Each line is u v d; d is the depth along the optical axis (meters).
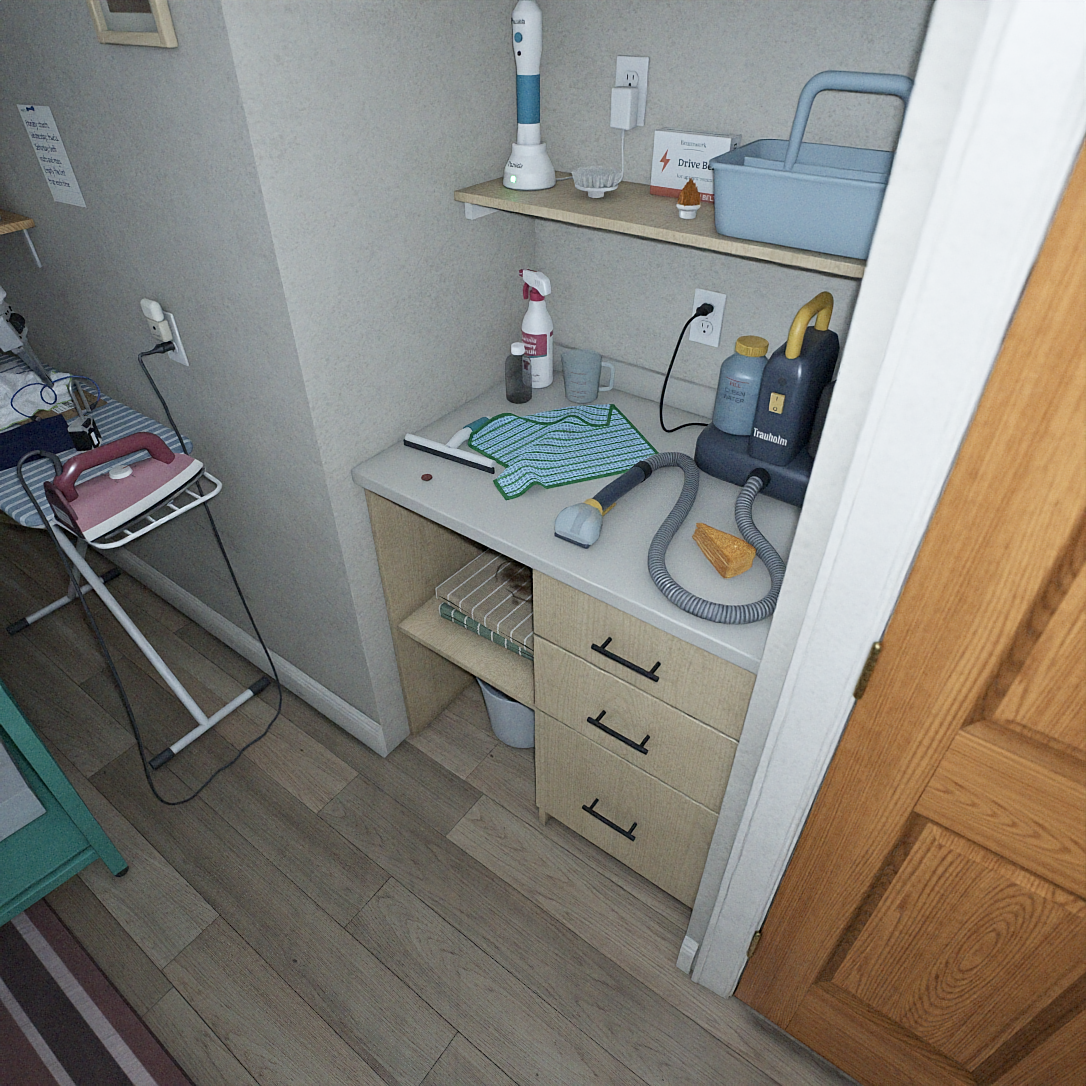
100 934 1.621
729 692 1.144
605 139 1.466
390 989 1.532
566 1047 1.448
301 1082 1.402
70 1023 1.475
